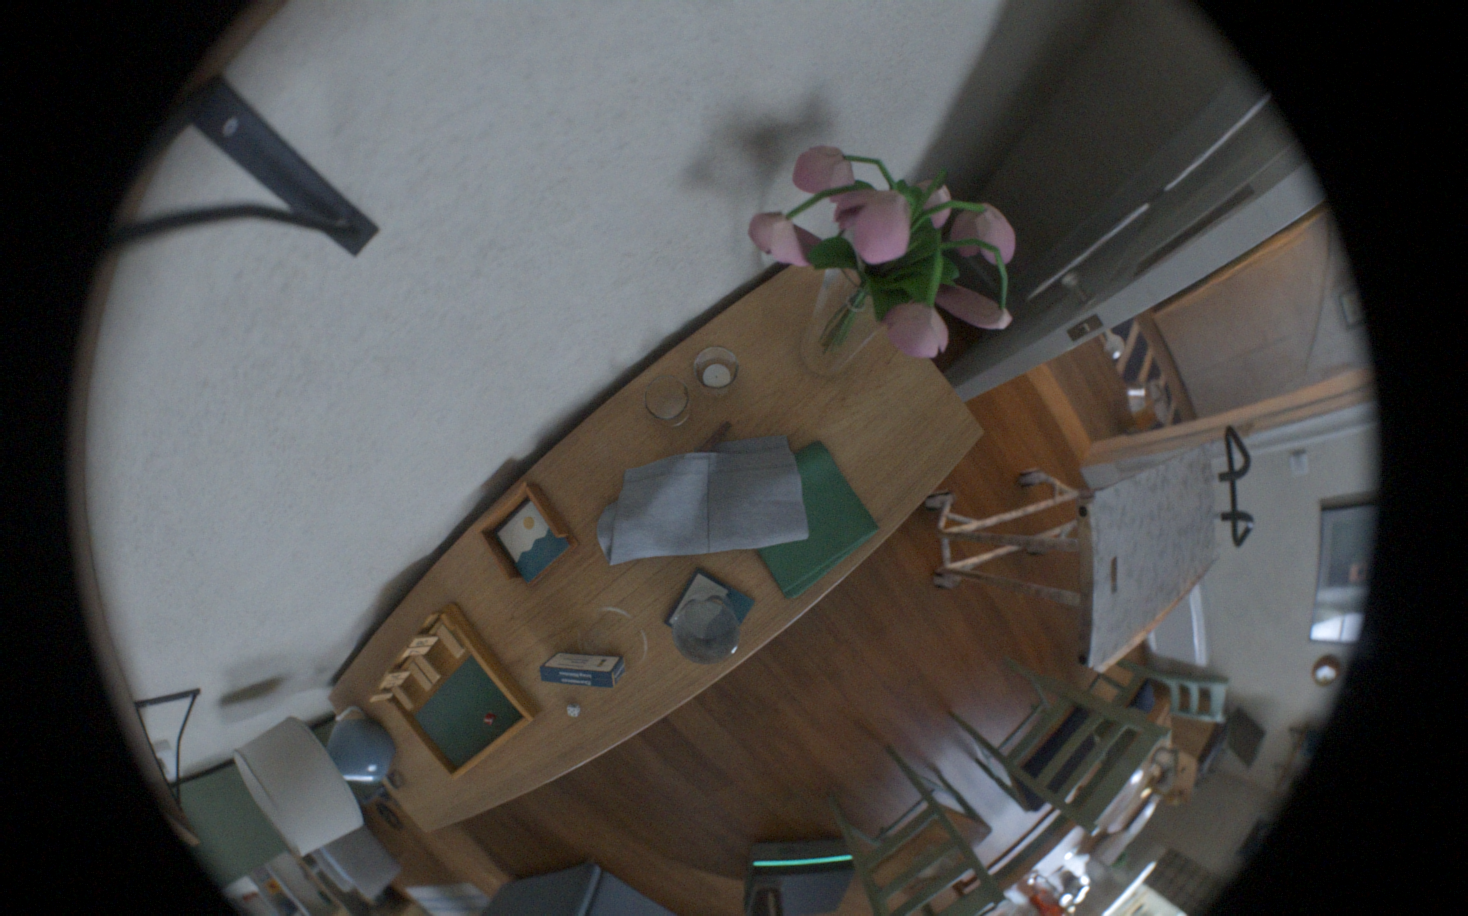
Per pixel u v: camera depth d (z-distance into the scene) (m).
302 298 0.120
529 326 0.330
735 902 1.093
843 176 0.260
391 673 0.415
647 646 0.506
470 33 0.076
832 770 1.210
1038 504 1.065
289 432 0.167
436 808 0.449
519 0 0.074
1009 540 0.730
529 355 0.367
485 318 0.277
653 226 0.331
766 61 0.203
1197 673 0.733
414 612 0.508
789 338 0.558
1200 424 0.653
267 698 0.268
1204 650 0.634
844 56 0.224
